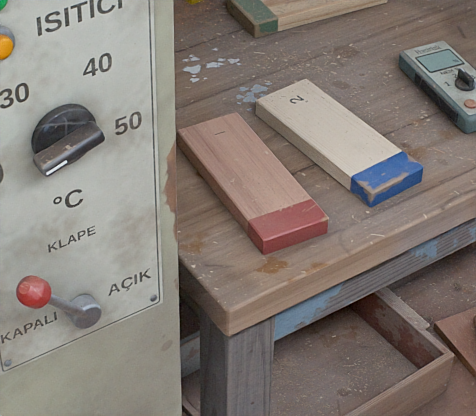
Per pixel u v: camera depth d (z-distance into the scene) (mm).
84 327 1058
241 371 1314
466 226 1426
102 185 992
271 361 1336
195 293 1215
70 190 975
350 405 1906
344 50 1494
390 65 1472
